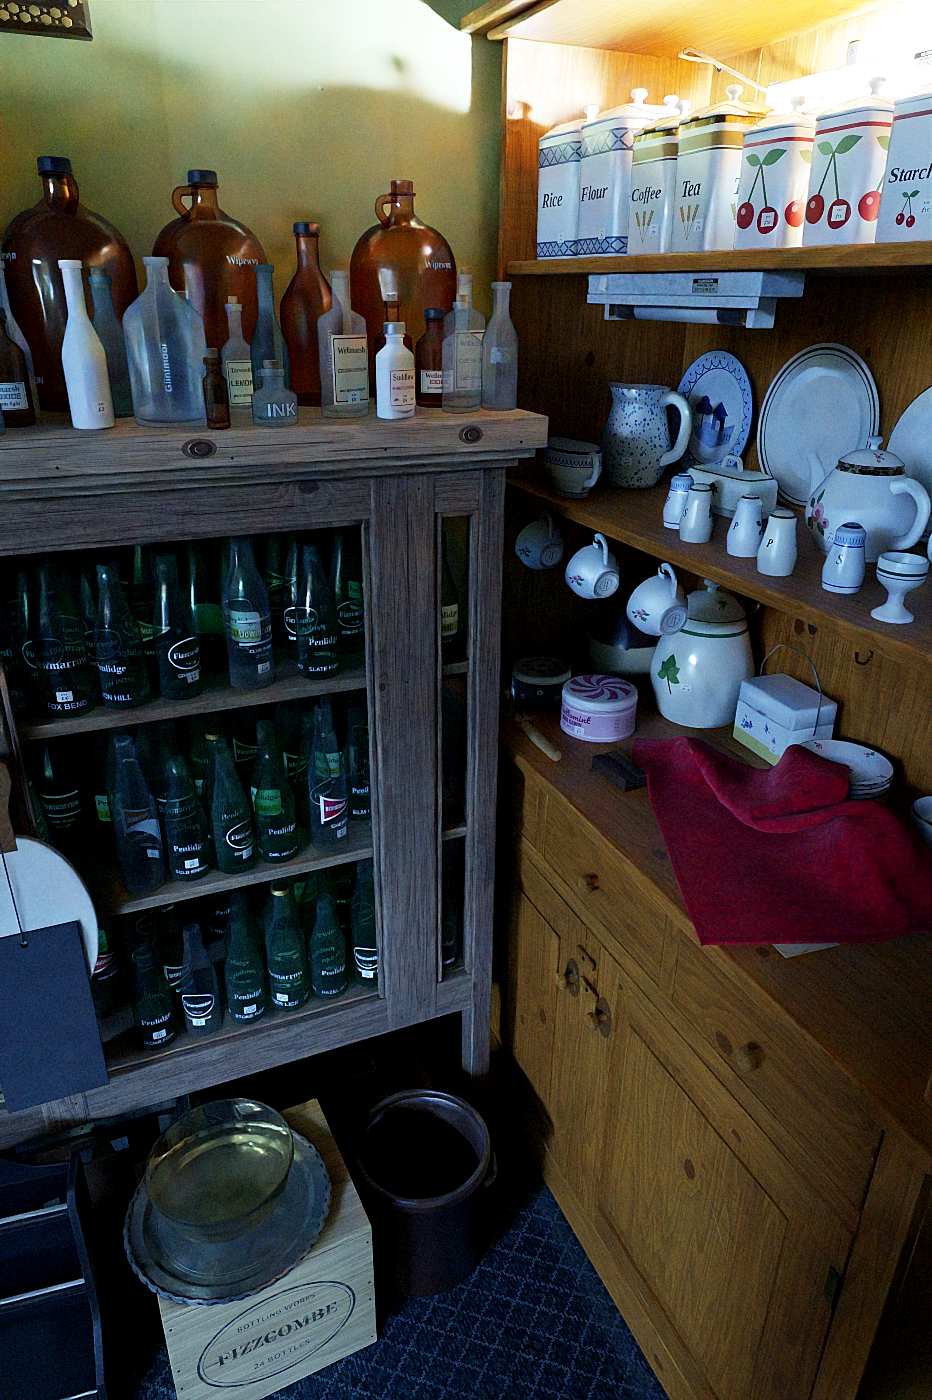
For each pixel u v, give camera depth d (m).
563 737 1.575
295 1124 1.551
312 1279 1.368
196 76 1.307
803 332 1.442
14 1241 1.362
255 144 1.368
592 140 1.270
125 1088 1.433
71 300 1.023
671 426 1.746
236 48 1.313
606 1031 1.428
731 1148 1.168
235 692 1.291
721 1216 1.207
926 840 1.231
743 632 1.563
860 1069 0.907
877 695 1.418
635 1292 1.478
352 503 1.219
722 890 1.167
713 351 1.617
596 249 1.303
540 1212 1.714
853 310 1.348
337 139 1.410
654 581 1.331
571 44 1.430
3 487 1.017
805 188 0.990
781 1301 1.119
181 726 1.644
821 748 1.424
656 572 1.891
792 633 1.570
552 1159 1.719
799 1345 1.088
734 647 1.551
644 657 1.728
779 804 1.303
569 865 1.458
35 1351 1.382
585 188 1.306
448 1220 1.499
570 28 1.343
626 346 1.668
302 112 1.377
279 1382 1.424
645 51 1.466
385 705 1.356
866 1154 0.931
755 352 1.547
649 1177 1.377
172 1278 1.298
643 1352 1.485
